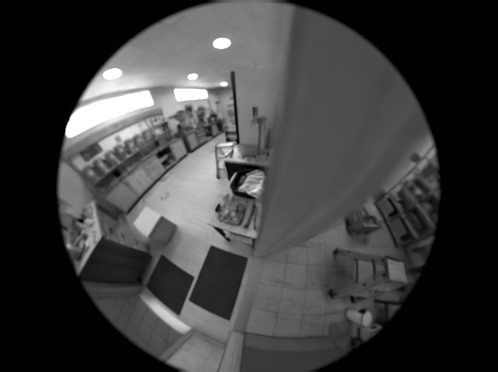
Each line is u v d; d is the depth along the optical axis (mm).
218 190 2010
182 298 710
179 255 1106
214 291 829
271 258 1120
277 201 139
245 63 1500
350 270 801
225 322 577
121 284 429
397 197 920
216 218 772
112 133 1025
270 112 1055
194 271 981
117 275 435
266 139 1367
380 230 1050
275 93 53
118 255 520
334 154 66
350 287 503
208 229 1425
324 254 1054
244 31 480
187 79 1879
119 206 1283
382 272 296
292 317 583
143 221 1027
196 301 715
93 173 749
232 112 5423
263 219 212
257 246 486
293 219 166
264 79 758
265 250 544
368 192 75
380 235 987
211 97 4093
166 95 1979
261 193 877
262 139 1063
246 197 901
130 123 1343
